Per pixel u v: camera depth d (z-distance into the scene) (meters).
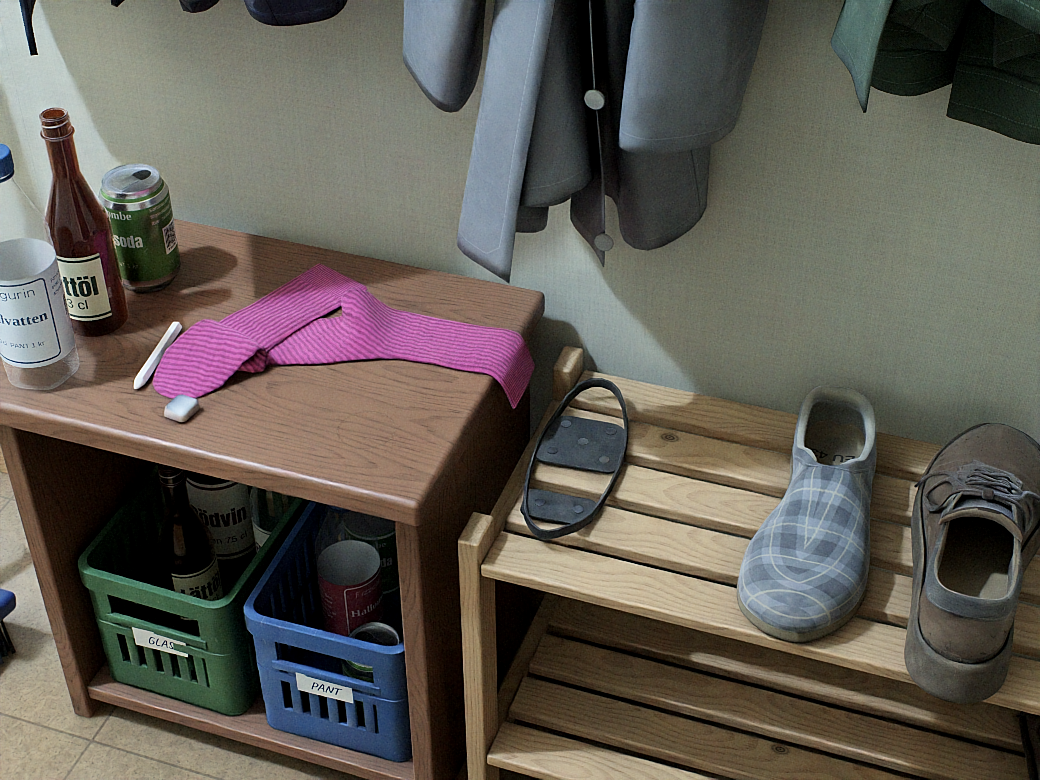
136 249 1.521
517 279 1.587
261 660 1.593
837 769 1.532
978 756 1.544
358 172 1.574
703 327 1.545
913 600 1.315
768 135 1.397
